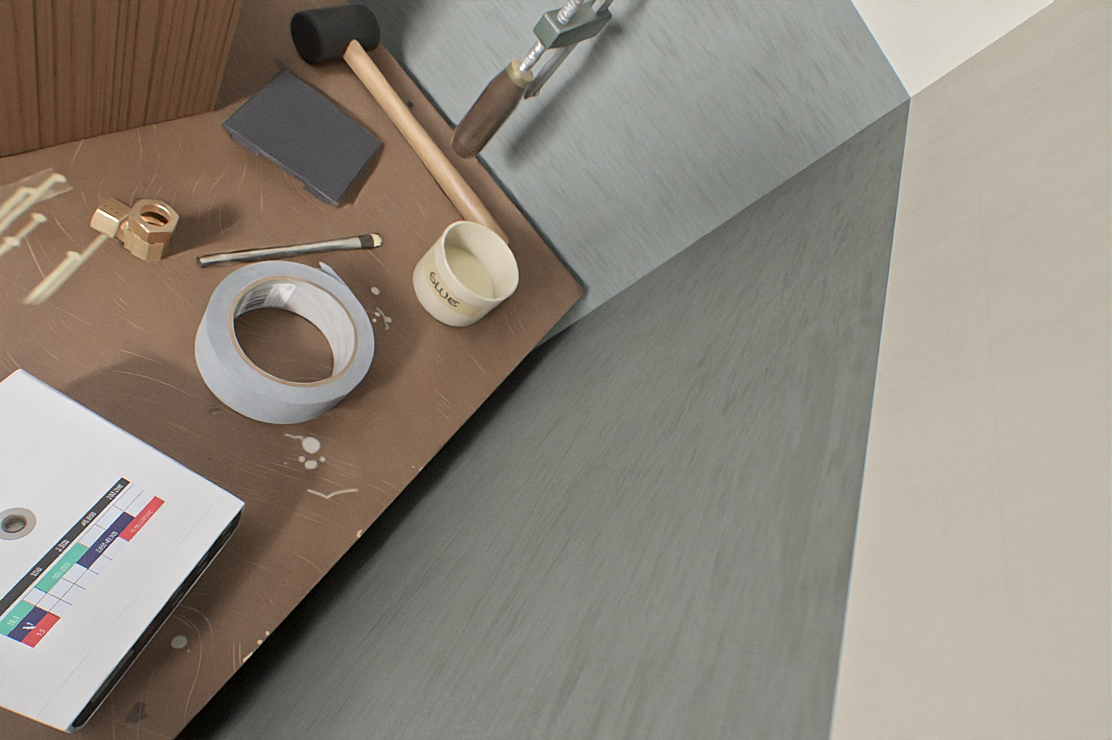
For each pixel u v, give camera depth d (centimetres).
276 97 49.2
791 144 52.3
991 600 10.5
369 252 51.3
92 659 26.8
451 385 51.8
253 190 46.4
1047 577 10.1
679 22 50.8
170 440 36.6
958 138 31.0
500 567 27.5
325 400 39.1
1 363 32.8
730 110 53.0
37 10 29.9
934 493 13.3
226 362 36.0
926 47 44.0
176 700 32.4
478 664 21.5
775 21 47.5
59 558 27.3
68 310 35.7
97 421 30.2
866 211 31.9
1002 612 10.2
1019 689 9.1
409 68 66.0
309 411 39.9
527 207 69.7
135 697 31.3
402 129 57.1
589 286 72.3
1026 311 16.1
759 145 53.6
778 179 54.6
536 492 32.6
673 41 51.9
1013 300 16.8
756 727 11.7
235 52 49.9
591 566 21.6
